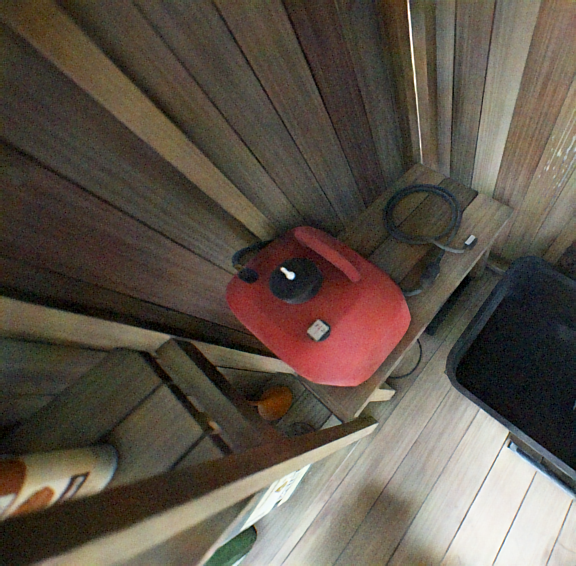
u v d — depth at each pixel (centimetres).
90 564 16.7
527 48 48.3
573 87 48.7
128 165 34.9
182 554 30.4
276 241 49.7
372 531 75.7
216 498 25.4
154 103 33.8
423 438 85.7
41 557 14.1
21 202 29.6
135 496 19.6
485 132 67.3
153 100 33.5
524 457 76.7
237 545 58.5
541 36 45.8
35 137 28.2
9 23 22.8
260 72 41.2
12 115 26.4
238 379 75.8
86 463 31.8
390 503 78.5
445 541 74.4
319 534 75.7
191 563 30.0
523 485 79.6
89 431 36.3
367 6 48.9
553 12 42.5
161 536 21.4
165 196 39.8
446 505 78.0
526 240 90.4
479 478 80.7
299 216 62.1
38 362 38.3
